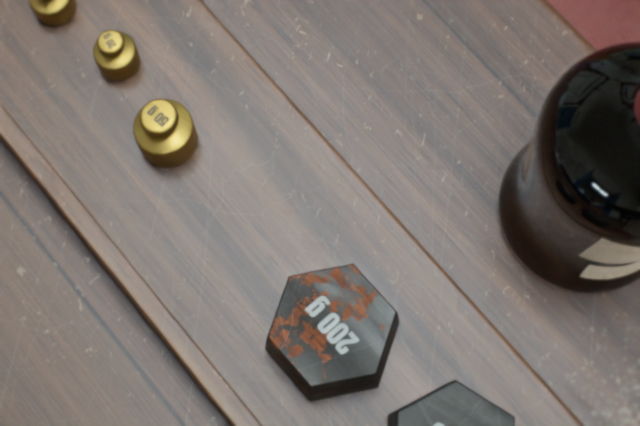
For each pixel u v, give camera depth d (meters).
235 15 0.406
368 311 0.337
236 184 0.374
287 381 0.354
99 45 0.371
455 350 0.356
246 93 0.384
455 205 0.383
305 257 0.366
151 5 0.394
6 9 0.395
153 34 0.391
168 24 0.392
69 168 0.377
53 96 0.385
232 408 0.338
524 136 0.390
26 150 0.364
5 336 0.372
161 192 0.374
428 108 0.393
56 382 0.368
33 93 0.385
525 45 0.400
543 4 0.405
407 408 0.328
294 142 0.378
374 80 0.397
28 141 0.365
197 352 0.343
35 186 0.388
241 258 0.366
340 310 0.337
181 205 0.372
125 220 0.371
